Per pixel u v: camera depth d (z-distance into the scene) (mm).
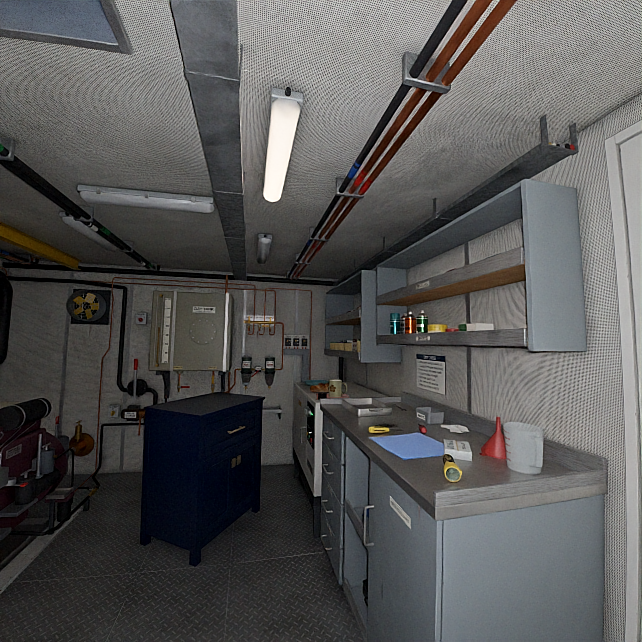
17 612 1329
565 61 742
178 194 1514
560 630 816
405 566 897
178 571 1664
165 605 1434
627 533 815
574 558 844
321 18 665
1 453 1586
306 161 1229
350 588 1424
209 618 1374
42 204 1637
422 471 968
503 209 1156
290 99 868
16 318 2804
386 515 1037
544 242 955
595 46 696
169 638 1264
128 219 1852
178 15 567
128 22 671
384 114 877
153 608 1413
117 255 2673
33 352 2814
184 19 575
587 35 671
